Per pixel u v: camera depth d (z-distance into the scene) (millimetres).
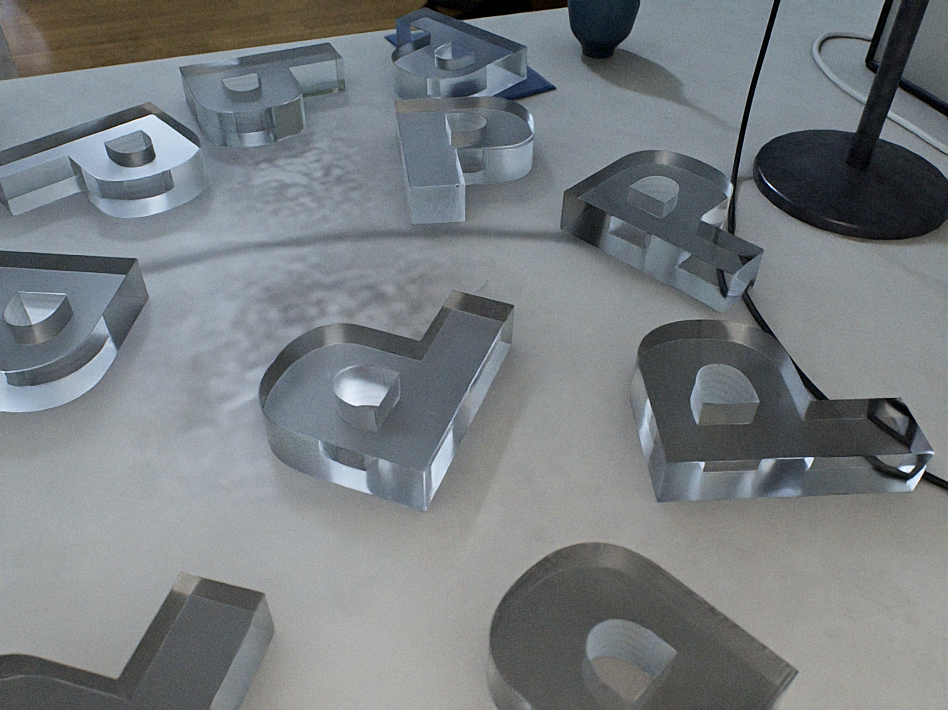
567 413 390
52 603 312
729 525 345
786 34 730
